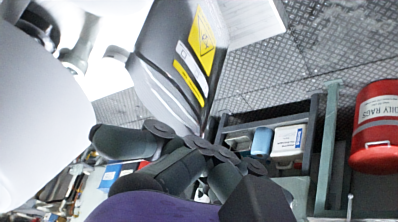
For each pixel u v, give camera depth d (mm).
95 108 2377
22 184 233
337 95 1594
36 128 229
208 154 135
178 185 110
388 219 1156
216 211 92
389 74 1496
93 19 453
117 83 605
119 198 84
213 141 2161
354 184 1998
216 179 136
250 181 80
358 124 1540
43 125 234
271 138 1907
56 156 260
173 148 131
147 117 2370
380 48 1358
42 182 262
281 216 73
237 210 79
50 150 248
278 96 1827
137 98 2130
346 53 1421
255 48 1495
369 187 1936
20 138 218
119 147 113
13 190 230
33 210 2982
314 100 1709
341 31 1311
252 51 1517
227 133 2051
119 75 551
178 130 350
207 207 93
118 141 112
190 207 89
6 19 221
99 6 409
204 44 339
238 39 442
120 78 559
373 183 1932
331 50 1421
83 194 2918
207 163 138
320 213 1358
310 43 1404
